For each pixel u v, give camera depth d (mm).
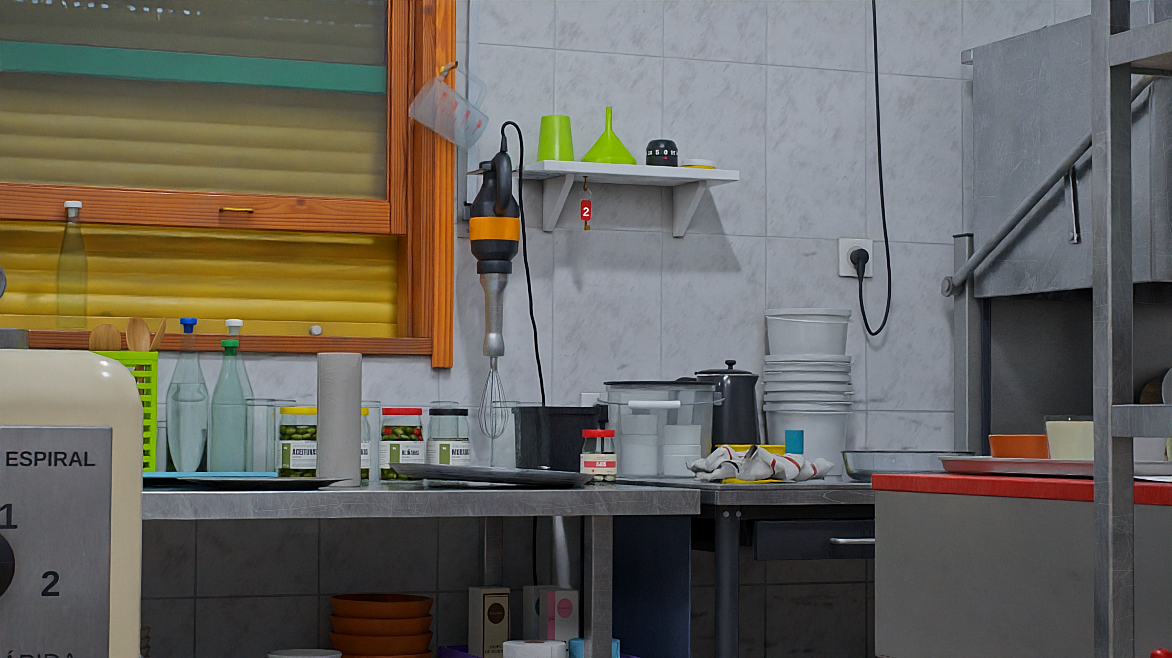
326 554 4536
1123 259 2075
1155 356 5201
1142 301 5171
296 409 4269
